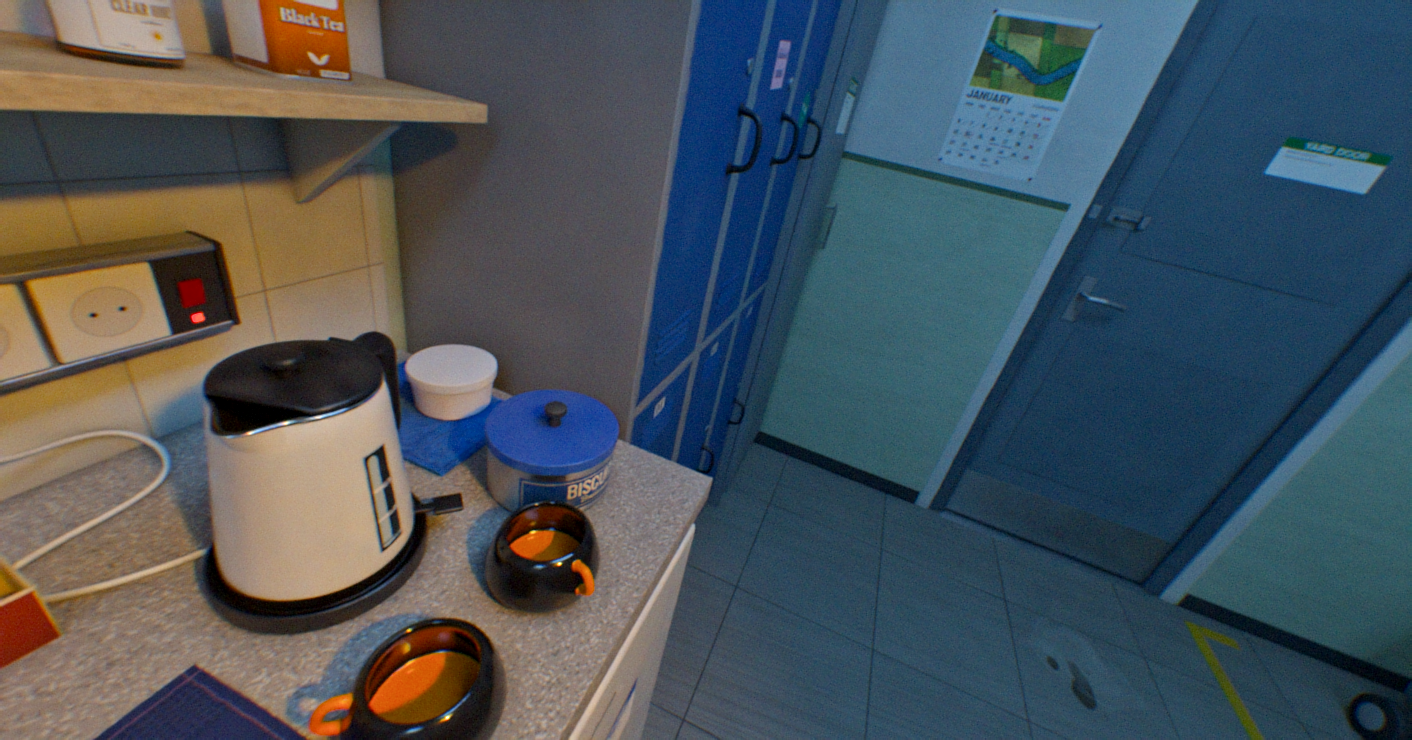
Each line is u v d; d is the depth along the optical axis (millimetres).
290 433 392
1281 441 1716
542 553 570
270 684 422
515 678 462
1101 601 1969
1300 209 1502
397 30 699
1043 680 1619
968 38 1598
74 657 412
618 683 598
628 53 604
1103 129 1567
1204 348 1712
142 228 544
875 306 2006
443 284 845
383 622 483
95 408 557
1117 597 2007
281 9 475
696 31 590
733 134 826
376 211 785
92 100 338
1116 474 1955
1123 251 1688
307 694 421
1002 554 2092
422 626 425
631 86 617
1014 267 1789
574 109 653
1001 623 1784
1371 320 1536
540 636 500
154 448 588
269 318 693
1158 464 1891
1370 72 1357
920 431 2133
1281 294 1591
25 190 462
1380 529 1701
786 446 2384
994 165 1698
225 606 443
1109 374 1836
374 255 807
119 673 409
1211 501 1878
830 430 2277
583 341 788
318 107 464
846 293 2026
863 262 1960
